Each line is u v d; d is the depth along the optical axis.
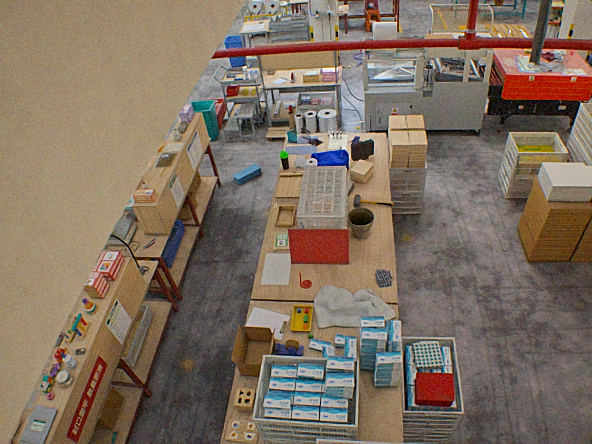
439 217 5.073
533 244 4.287
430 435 3.161
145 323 4.160
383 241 3.922
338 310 3.411
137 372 3.859
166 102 0.981
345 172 3.945
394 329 2.809
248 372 3.089
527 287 4.223
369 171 4.510
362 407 2.870
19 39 0.522
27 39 0.537
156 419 3.708
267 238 4.120
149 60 0.892
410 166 4.691
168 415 3.727
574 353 3.643
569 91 5.426
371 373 3.040
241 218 5.461
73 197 0.654
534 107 5.773
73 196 0.654
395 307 3.410
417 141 4.510
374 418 2.805
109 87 0.746
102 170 0.733
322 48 1.610
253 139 6.715
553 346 3.728
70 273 0.646
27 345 0.547
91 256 0.702
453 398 2.776
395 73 6.210
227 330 4.310
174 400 3.826
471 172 5.582
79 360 2.884
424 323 4.100
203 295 4.660
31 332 0.556
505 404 3.429
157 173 4.358
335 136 5.201
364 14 9.696
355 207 4.272
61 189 0.625
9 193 0.520
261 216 5.444
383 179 4.535
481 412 3.415
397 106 5.967
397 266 4.634
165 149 4.658
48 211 0.596
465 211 5.092
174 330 4.377
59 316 0.617
